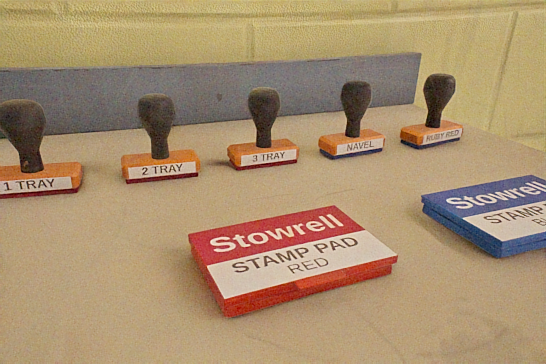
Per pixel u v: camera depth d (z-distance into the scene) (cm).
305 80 60.5
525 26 73.2
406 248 32.0
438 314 26.0
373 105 65.6
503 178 43.4
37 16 50.1
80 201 37.7
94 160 45.8
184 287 27.6
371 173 44.0
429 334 24.5
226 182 41.5
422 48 68.2
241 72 57.0
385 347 23.6
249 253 28.2
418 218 35.9
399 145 51.4
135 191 39.5
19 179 37.5
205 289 27.4
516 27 72.7
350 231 30.9
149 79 53.5
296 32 60.5
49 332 24.4
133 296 26.8
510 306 26.9
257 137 44.6
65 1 50.5
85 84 51.4
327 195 39.4
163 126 39.9
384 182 42.1
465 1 67.9
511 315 26.2
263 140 44.4
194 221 34.8
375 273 28.3
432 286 28.2
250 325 24.7
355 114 46.7
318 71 60.7
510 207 34.7
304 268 26.9
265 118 43.0
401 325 25.0
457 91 73.4
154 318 25.2
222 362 22.4
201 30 56.2
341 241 29.7
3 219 34.9
